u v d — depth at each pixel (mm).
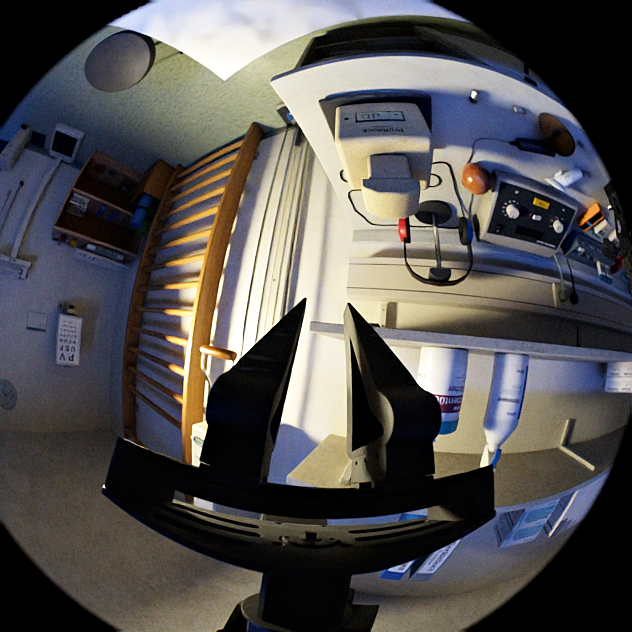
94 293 1485
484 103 112
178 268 1215
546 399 331
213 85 641
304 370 758
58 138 468
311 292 786
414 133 181
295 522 109
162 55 309
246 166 997
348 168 277
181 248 1240
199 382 900
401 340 345
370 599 364
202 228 1165
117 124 724
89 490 698
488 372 474
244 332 820
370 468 64
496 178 244
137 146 1028
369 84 187
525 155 149
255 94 743
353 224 686
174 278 1220
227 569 572
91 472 875
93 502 624
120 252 1415
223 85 653
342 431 665
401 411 57
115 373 1584
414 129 181
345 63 153
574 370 265
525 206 243
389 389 70
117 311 1698
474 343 281
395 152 218
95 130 673
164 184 1357
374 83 181
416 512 265
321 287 771
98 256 1249
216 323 984
